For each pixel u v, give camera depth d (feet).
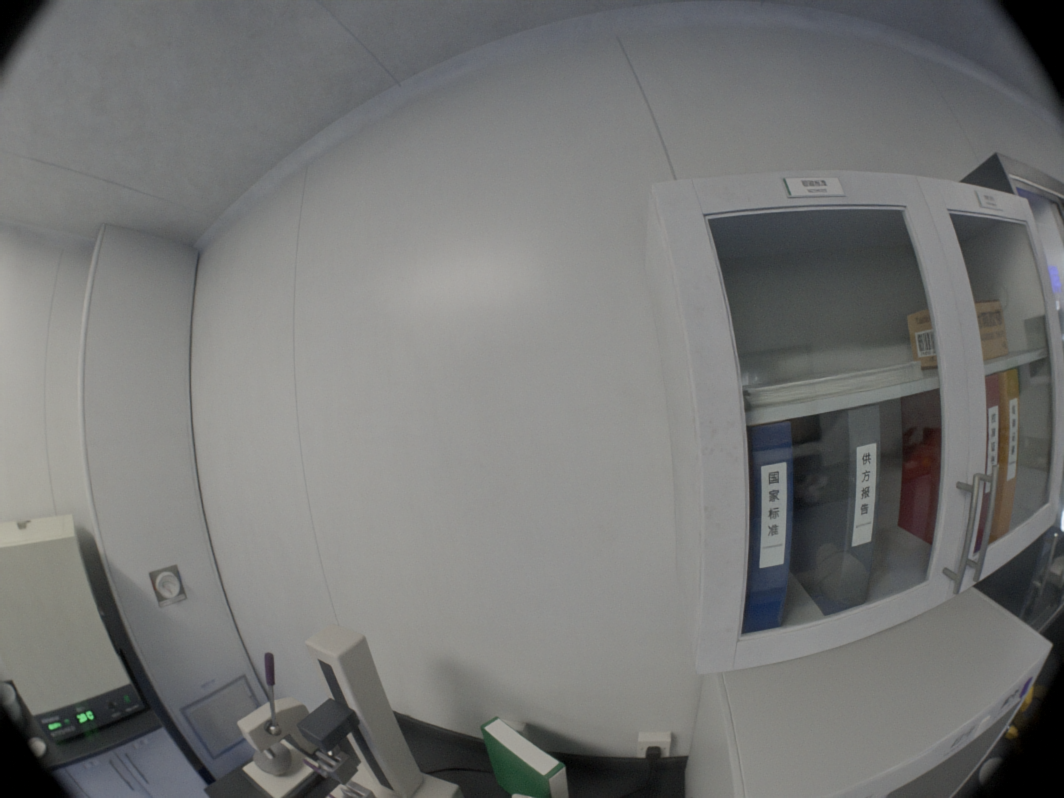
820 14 1.310
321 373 2.995
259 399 3.376
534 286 2.342
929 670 0.554
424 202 2.668
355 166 2.992
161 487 3.392
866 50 1.275
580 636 2.166
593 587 2.156
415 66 2.463
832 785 0.385
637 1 1.822
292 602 3.247
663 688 1.933
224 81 1.768
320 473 2.990
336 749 1.300
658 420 2.066
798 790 0.466
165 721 1.993
